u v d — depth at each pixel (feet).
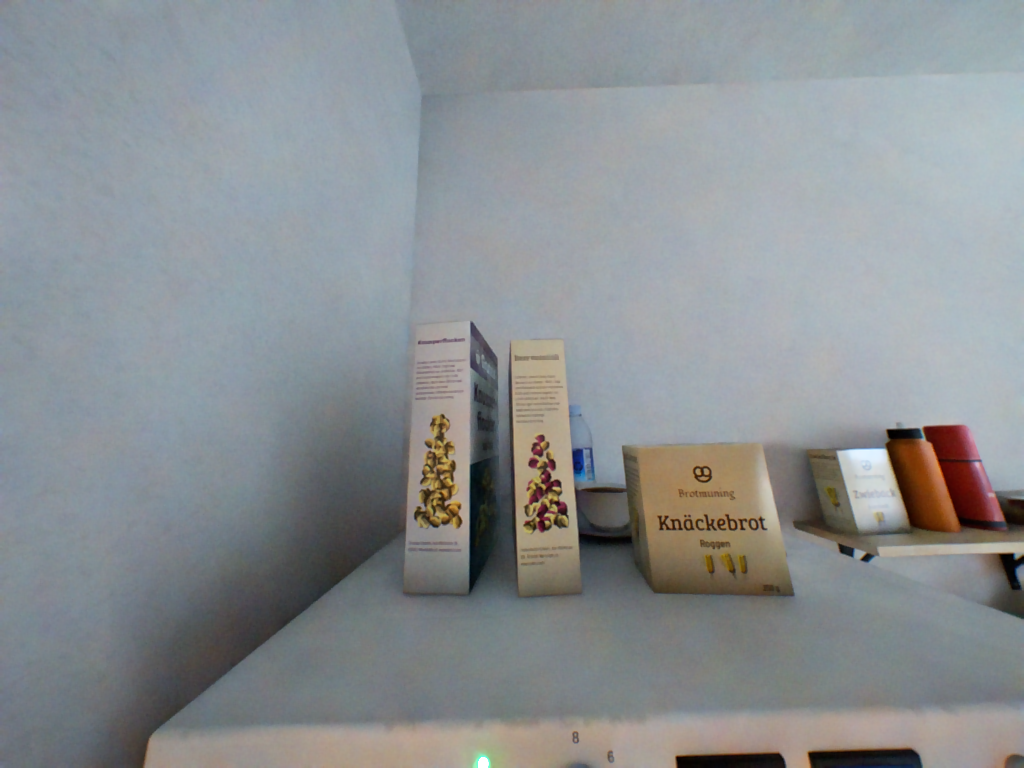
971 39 3.557
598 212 3.472
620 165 3.626
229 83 1.218
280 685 0.625
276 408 1.396
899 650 0.662
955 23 3.409
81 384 0.775
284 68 1.522
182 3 1.051
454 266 3.329
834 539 2.326
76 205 0.778
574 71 3.733
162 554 0.936
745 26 3.371
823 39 3.509
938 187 3.497
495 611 0.864
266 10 1.420
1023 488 2.724
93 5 0.823
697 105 3.833
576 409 2.370
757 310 3.163
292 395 1.498
